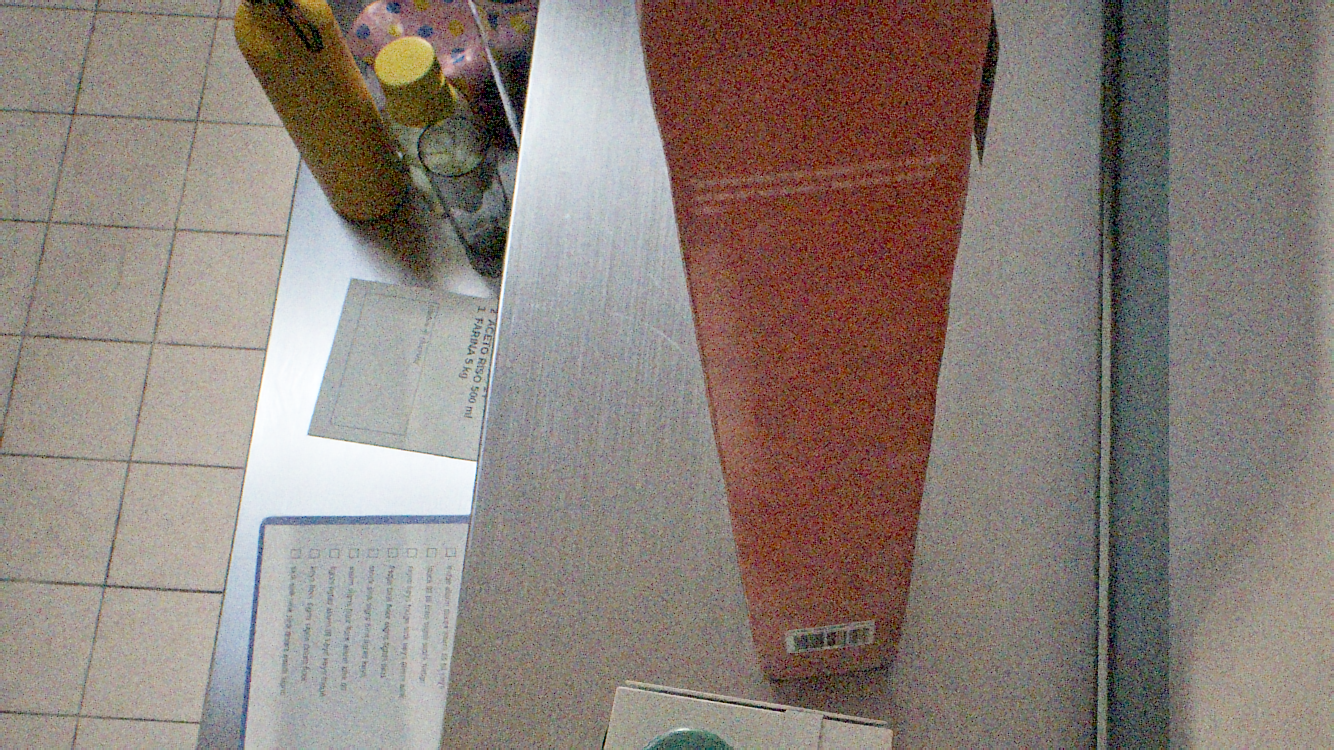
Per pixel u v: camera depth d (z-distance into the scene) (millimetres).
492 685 520
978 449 547
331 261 1167
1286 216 341
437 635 1084
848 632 475
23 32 2242
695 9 197
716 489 541
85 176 2180
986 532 539
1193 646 412
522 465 542
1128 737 503
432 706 1070
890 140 230
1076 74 591
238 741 1065
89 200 2170
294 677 1073
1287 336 335
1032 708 522
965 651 527
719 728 320
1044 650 528
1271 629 334
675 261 565
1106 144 632
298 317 1153
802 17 201
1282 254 343
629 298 560
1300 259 328
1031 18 597
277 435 1127
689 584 531
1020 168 579
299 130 1065
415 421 1130
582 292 561
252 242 2158
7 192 2170
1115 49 621
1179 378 452
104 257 2146
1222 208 407
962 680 524
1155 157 514
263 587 1091
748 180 235
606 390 550
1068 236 572
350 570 1095
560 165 575
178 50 2240
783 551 397
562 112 581
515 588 529
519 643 524
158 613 2008
